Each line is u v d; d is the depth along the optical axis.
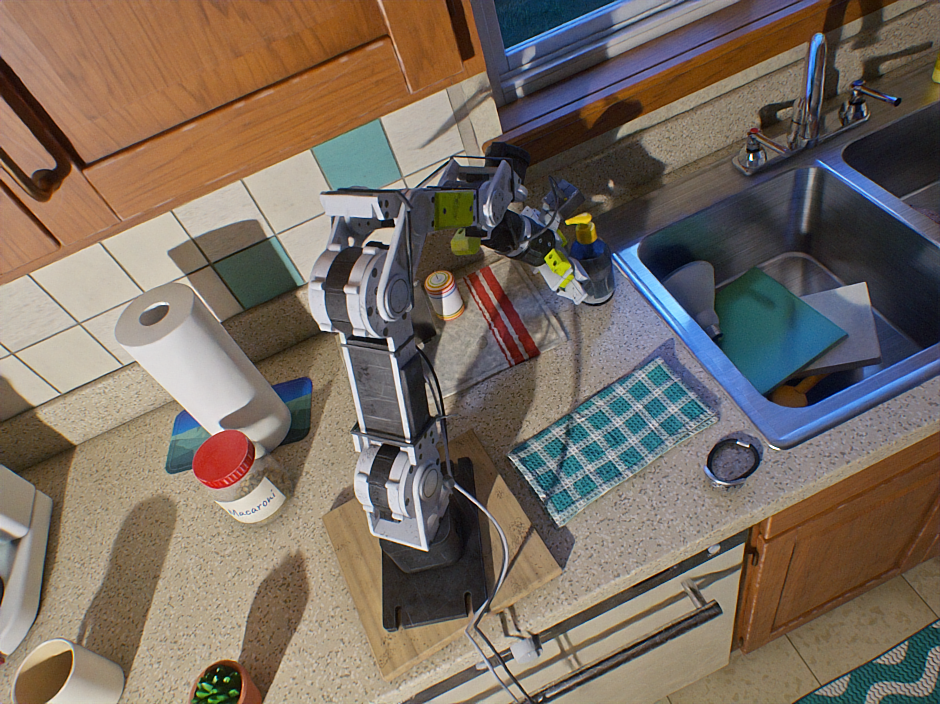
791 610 1.305
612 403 0.935
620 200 1.208
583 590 0.788
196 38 0.534
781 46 1.133
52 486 1.105
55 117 0.541
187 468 1.055
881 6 1.152
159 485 1.050
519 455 0.913
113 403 1.119
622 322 1.029
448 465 0.780
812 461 0.819
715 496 0.821
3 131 0.527
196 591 0.914
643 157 1.175
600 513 0.843
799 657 1.488
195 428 1.106
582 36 1.134
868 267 1.127
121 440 1.133
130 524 1.015
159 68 0.539
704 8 1.132
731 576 1.027
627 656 0.915
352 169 1.008
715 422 0.884
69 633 0.921
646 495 0.843
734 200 1.148
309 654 0.820
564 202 0.913
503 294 1.124
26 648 0.922
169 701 0.825
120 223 0.631
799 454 0.828
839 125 1.166
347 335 0.675
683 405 0.904
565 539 0.833
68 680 0.770
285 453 1.028
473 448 0.929
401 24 0.582
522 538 0.829
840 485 0.931
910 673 1.415
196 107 0.575
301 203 1.015
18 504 0.995
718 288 1.264
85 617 0.931
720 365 0.934
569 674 0.919
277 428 1.025
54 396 1.085
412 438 0.708
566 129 1.090
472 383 1.020
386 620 0.795
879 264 1.100
